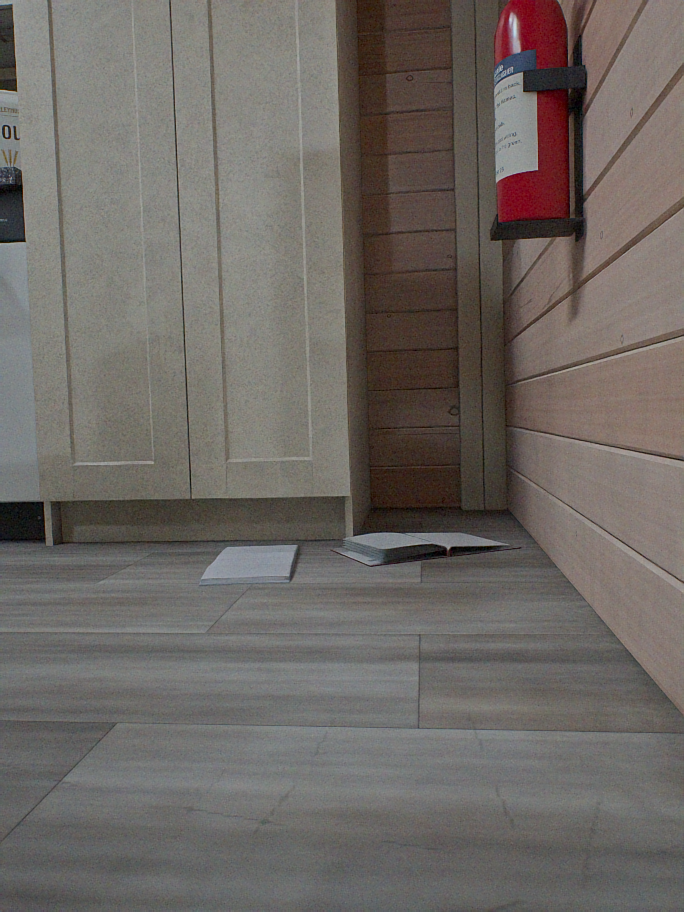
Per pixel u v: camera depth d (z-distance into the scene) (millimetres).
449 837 536
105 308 1767
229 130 1707
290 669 897
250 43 1689
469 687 822
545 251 1468
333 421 1714
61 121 1751
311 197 1688
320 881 490
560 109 1079
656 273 767
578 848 518
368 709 770
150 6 1703
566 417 1270
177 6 1696
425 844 528
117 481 1783
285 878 494
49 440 1796
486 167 2175
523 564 1451
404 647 967
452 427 2301
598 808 568
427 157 2255
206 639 1028
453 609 1142
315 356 1710
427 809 574
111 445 1786
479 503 2238
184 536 1846
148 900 476
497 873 493
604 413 1002
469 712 754
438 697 796
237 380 1741
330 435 1717
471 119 2171
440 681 842
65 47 1739
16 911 469
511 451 2089
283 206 1704
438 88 2239
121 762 668
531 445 1695
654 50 756
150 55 1710
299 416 1730
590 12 1037
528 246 1667
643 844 520
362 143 2275
